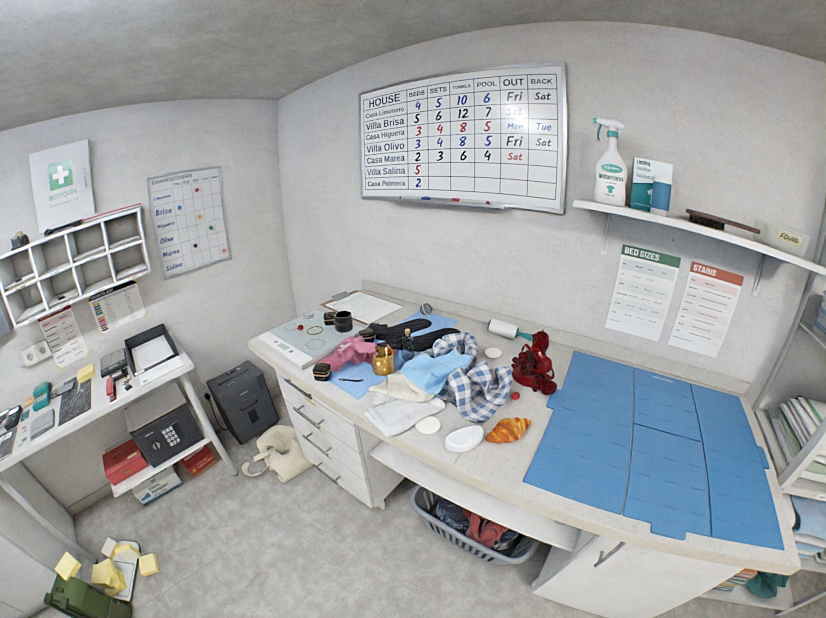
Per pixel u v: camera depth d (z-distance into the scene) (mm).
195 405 1137
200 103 1121
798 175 314
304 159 1516
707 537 276
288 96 1424
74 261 725
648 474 463
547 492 490
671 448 506
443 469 599
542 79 724
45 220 592
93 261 895
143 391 882
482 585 881
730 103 394
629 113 621
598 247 844
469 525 1038
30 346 631
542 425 667
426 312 1281
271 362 966
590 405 703
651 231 716
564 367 883
